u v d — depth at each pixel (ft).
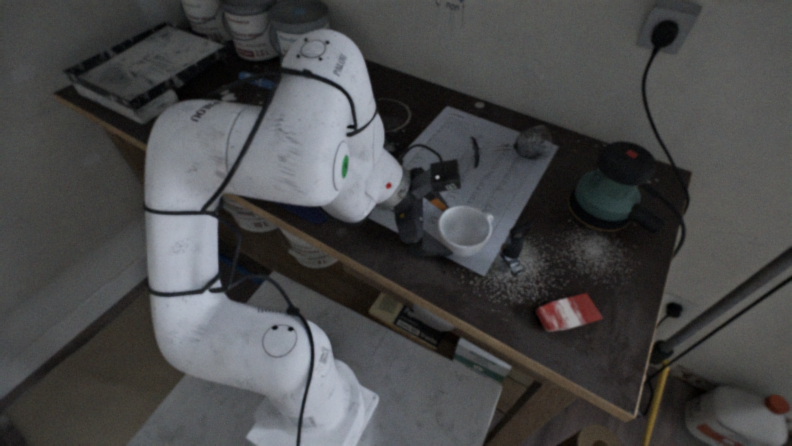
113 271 4.937
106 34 3.804
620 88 2.831
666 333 4.199
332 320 2.265
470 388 2.035
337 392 1.580
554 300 2.258
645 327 2.159
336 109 1.081
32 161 3.726
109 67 3.613
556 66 2.971
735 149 2.694
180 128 1.058
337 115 1.087
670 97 2.697
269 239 4.879
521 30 2.934
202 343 1.235
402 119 3.296
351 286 4.475
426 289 2.298
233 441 1.879
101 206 4.465
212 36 3.988
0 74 3.280
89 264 4.631
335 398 1.570
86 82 3.225
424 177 1.993
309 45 1.110
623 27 2.575
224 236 4.904
